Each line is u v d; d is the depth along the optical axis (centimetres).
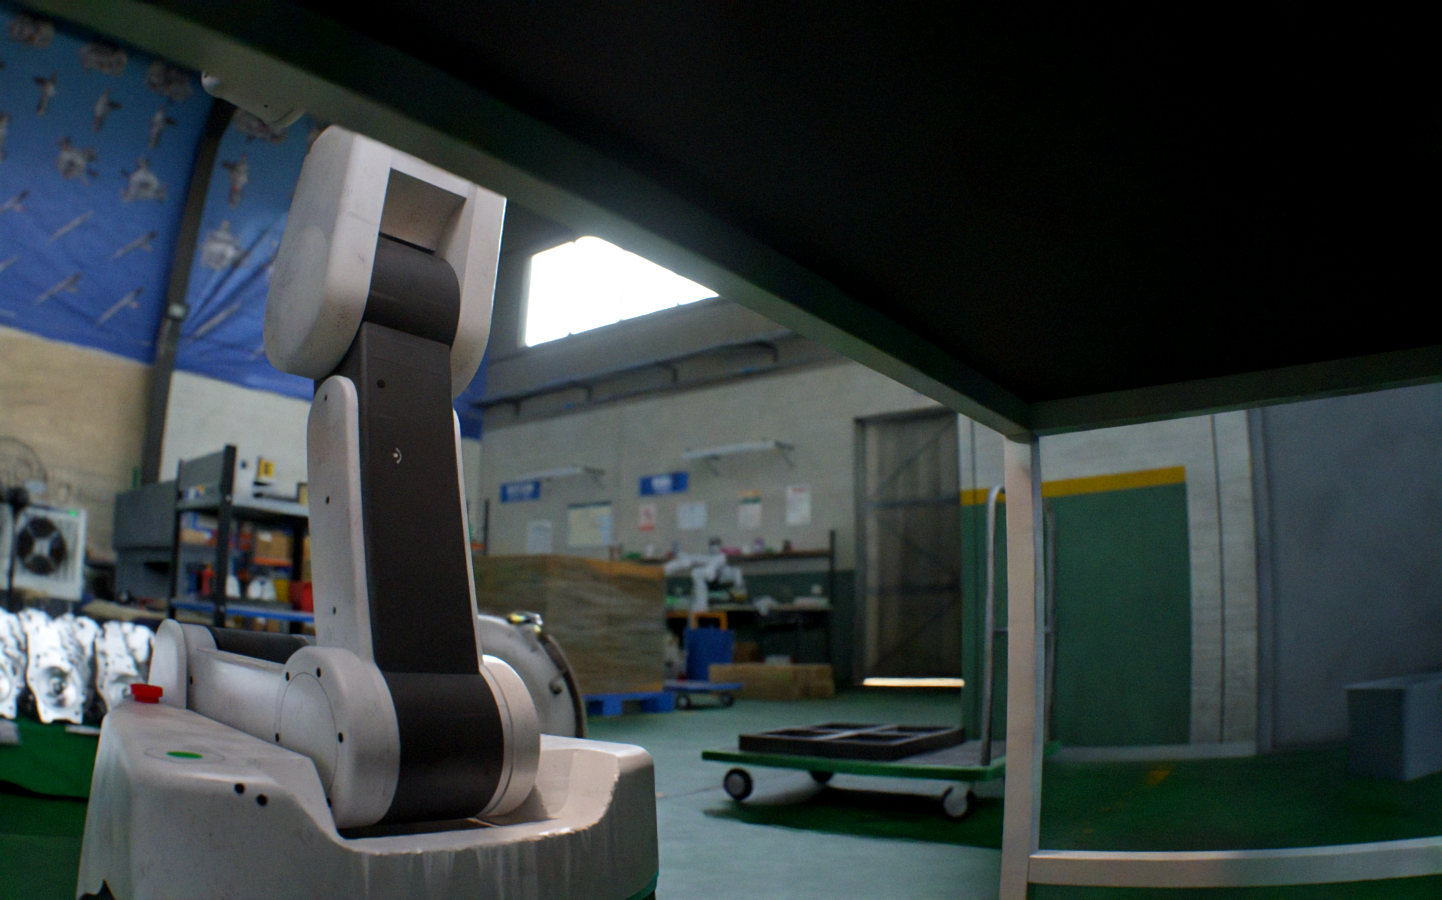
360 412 79.6
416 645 75.2
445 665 76.8
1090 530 332.3
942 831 212.4
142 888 50.1
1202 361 93.1
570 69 45.8
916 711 583.3
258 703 75.7
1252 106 44.9
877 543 1004.1
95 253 917.7
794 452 1053.9
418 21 40.7
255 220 1108.9
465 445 1370.6
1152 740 301.0
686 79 47.0
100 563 808.7
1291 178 52.2
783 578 1032.2
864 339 78.6
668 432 1172.2
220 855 53.0
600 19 41.6
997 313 81.4
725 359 1138.1
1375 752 201.3
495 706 77.5
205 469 320.0
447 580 80.5
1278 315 77.6
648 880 85.8
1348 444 282.2
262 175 1122.0
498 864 66.8
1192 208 58.3
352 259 81.3
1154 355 91.8
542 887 69.8
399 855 60.8
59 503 860.2
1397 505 266.7
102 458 913.2
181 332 1014.6
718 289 67.3
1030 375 100.6
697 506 1123.0
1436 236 57.0
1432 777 183.2
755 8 40.8
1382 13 34.2
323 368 83.6
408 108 43.1
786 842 206.2
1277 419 301.1
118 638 194.6
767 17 41.5
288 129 1158.9
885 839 206.6
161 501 434.1
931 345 89.8
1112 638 318.9
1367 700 207.4
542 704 202.1
